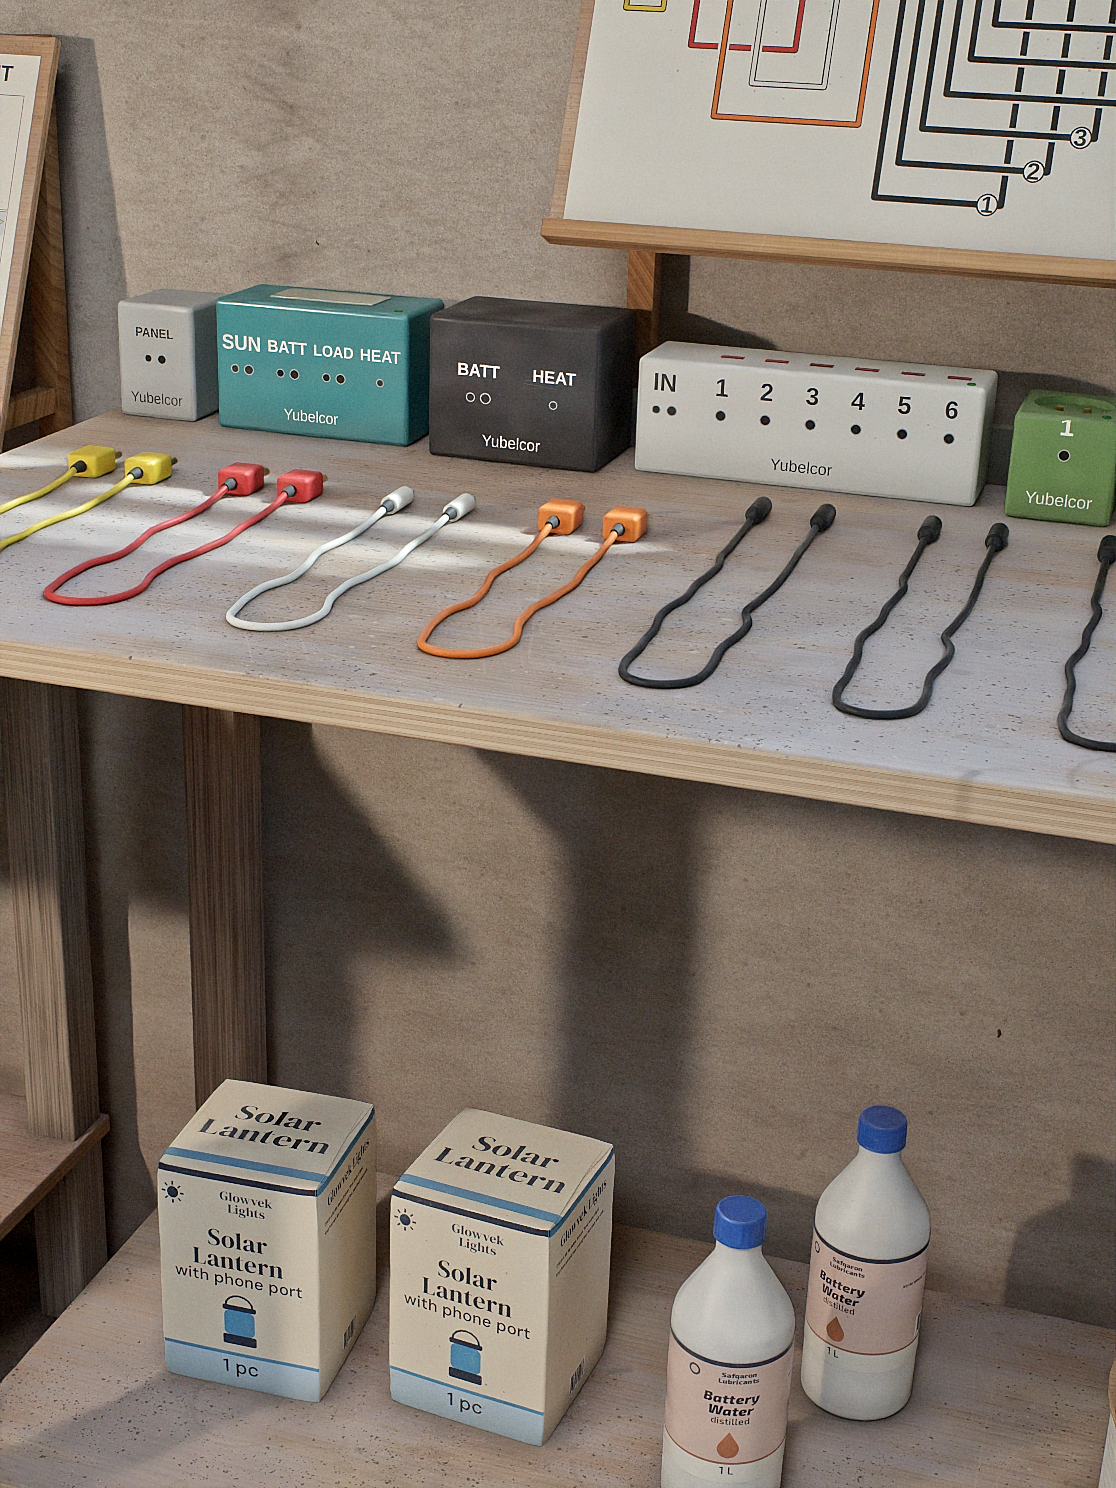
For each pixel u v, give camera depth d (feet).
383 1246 5.714
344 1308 5.185
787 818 5.365
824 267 4.856
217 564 3.975
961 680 3.491
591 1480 4.880
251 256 5.292
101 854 6.077
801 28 4.353
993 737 3.246
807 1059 5.587
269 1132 5.099
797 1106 5.645
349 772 5.728
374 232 5.166
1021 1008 5.340
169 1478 4.841
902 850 5.295
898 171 4.288
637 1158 5.867
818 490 4.652
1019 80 4.226
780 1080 5.634
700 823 5.449
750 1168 5.759
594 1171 4.990
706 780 3.218
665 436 4.710
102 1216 6.393
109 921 6.153
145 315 5.011
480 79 4.953
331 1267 5.040
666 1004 5.667
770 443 4.640
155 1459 4.899
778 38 4.366
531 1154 5.045
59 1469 4.857
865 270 4.829
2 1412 5.035
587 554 4.119
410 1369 5.055
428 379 4.968
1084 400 4.567
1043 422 4.390
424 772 5.656
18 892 5.892
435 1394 5.050
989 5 4.248
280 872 5.910
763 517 4.377
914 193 4.277
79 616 3.656
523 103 4.942
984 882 5.253
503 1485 4.855
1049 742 3.233
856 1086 5.568
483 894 5.730
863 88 4.313
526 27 4.877
